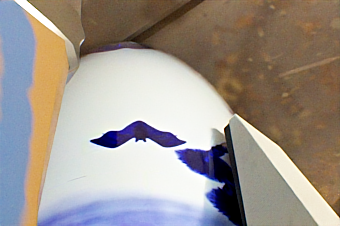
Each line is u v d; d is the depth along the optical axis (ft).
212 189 0.548
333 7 0.745
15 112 0.377
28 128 0.377
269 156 0.533
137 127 0.579
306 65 0.772
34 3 0.451
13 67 0.400
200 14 0.744
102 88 0.625
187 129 0.588
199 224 0.520
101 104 0.606
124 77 0.637
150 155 0.556
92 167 0.550
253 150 0.545
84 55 0.707
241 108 0.791
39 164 0.369
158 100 0.610
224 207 0.541
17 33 0.423
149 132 0.575
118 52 0.687
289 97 0.787
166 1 0.734
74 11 0.481
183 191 0.536
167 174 0.545
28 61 0.414
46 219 0.530
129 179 0.538
